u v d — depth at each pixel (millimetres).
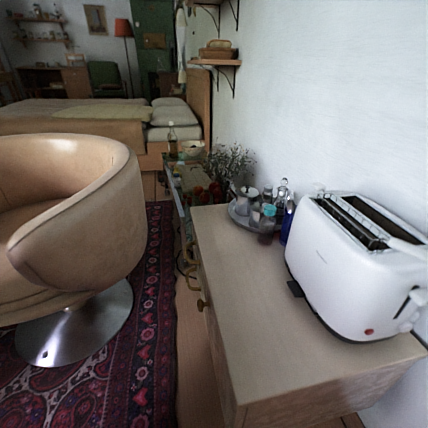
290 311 495
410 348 434
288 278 572
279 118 926
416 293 337
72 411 699
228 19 1415
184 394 747
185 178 1609
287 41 818
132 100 2910
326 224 430
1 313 534
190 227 1517
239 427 437
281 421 471
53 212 437
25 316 533
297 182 844
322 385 391
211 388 763
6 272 605
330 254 413
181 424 685
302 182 813
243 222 771
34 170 871
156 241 1380
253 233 724
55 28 4563
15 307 543
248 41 1152
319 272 447
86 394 736
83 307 927
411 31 424
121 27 4487
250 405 367
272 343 437
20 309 546
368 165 542
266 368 400
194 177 1671
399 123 462
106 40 4821
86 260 499
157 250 1314
